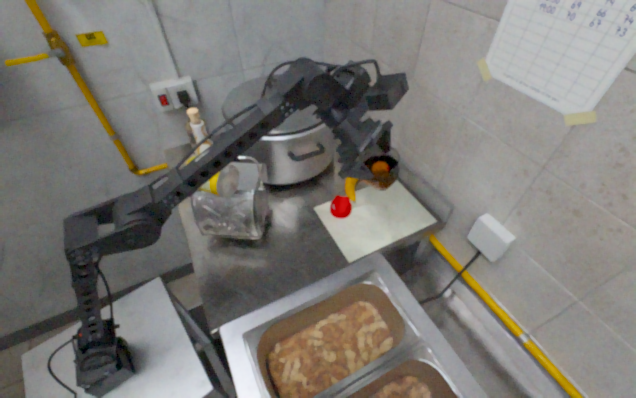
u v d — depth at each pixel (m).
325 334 0.683
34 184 1.055
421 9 0.720
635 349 0.549
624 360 0.573
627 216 0.492
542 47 0.517
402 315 0.633
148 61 0.967
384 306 0.689
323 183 0.988
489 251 0.741
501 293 0.799
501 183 0.685
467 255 0.867
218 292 0.736
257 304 0.715
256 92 0.913
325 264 0.786
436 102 0.776
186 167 0.529
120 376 0.757
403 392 0.607
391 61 0.877
